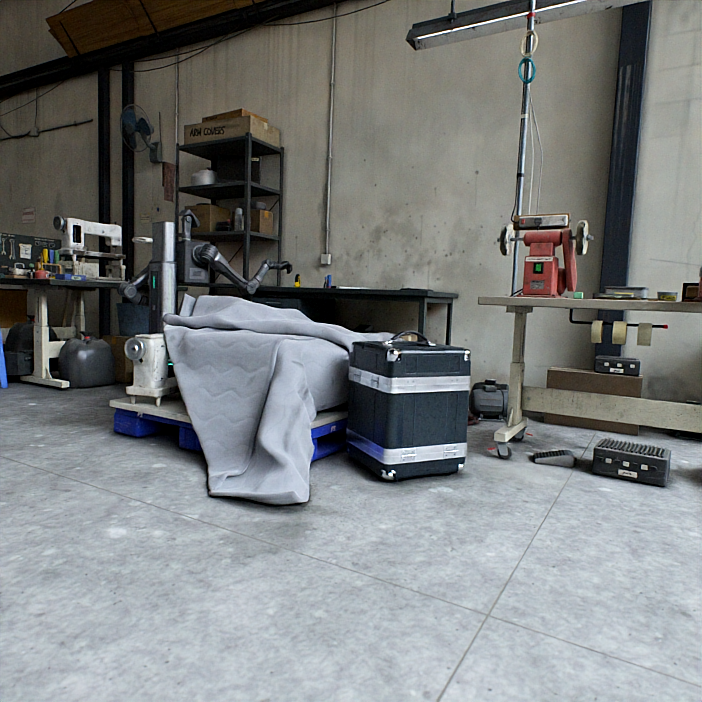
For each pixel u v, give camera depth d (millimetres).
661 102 3327
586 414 2567
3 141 6966
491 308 3919
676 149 3301
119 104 5818
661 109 3329
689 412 2358
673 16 3275
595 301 2223
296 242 4754
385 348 2104
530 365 3802
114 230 4355
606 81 3471
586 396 2563
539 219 2731
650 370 3433
